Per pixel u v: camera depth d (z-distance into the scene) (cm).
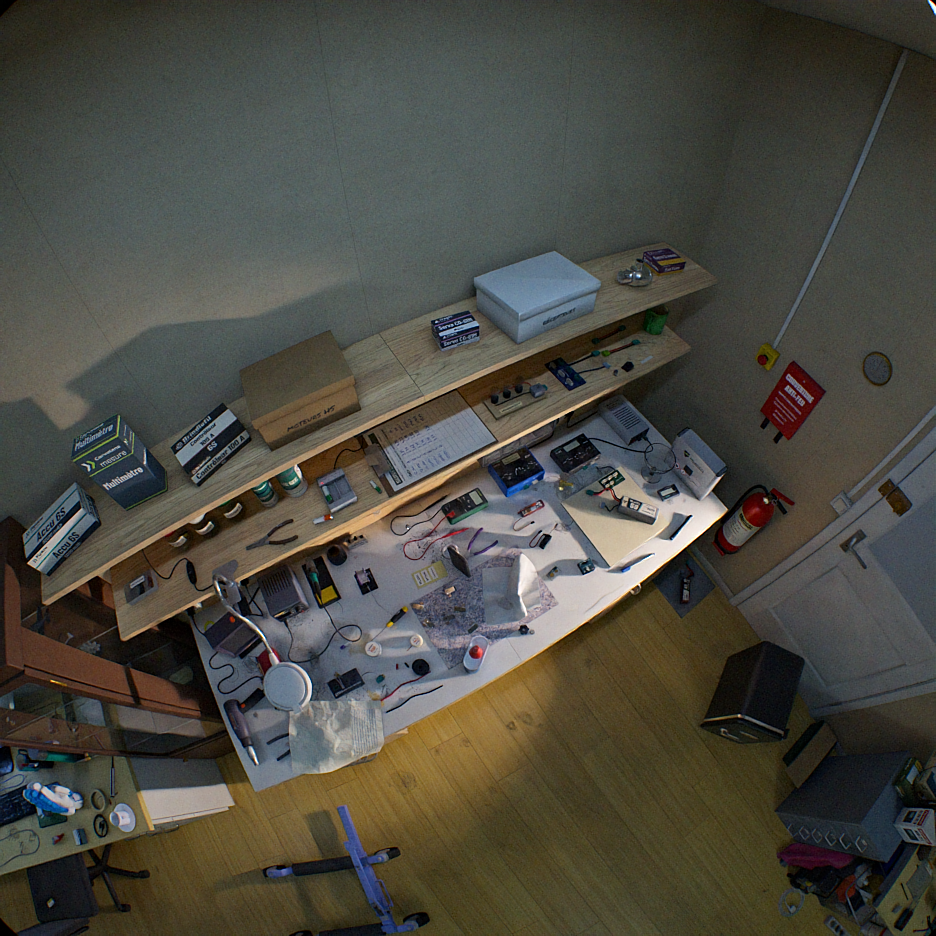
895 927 61.3
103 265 53.0
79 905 85.9
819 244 100.0
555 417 126.3
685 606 221.6
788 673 157.6
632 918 129.8
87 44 26.8
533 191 92.4
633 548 152.1
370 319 98.6
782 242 112.3
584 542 155.0
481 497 161.4
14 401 55.2
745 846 143.3
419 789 175.2
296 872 137.4
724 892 130.3
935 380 81.7
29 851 79.1
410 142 69.3
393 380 92.8
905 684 115.8
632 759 179.6
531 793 173.4
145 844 139.9
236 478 80.2
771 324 133.8
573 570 149.5
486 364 94.8
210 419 82.1
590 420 184.3
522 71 65.3
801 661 159.8
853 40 52.0
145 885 125.5
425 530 158.7
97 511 75.5
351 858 141.8
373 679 130.0
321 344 85.0
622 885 141.4
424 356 96.5
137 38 30.4
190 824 152.1
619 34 63.6
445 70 59.5
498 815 167.5
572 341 142.6
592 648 213.4
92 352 62.1
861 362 105.3
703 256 146.5
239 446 83.1
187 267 64.2
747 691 157.6
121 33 28.6
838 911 107.6
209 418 82.3
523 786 175.6
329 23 43.6
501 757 184.4
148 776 119.0
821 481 139.8
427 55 55.6
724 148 106.3
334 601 143.4
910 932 58.3
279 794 169.0
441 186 80.6
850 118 67.1
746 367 154.4
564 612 141.6
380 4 44.2
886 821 91.1
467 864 152.9
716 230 134.2
